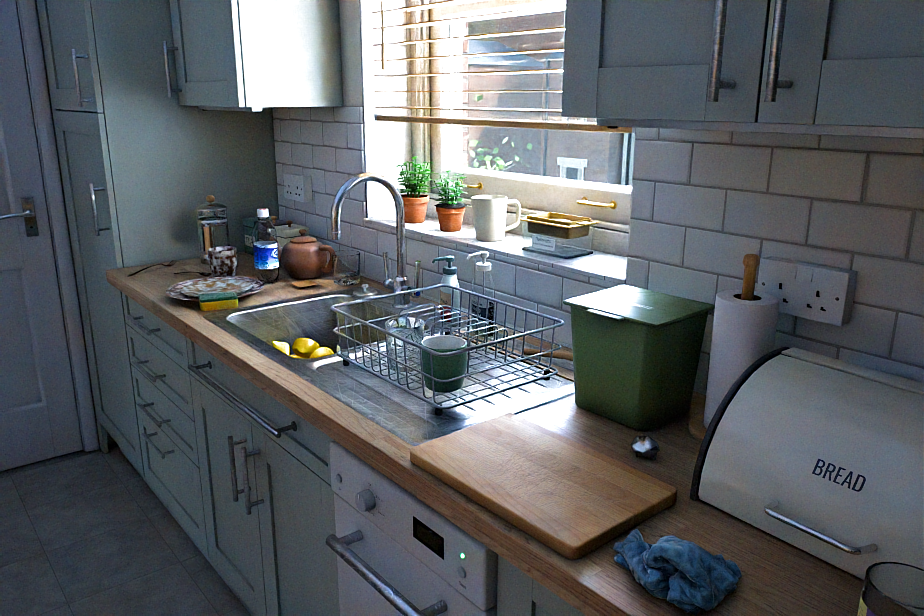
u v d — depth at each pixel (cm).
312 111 240.0
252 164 262.3
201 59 223.3
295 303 201.4
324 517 148.4
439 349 131.5
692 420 125.9
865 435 89.7
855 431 90.7
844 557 87.1
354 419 129.0
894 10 77.1
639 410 123.2
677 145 136.4
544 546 92.8
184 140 245.9
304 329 204.2
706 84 94.3
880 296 113.1
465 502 102.8
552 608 97.1
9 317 286.1
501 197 192.8
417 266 187.8
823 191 117.1
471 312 173.7
